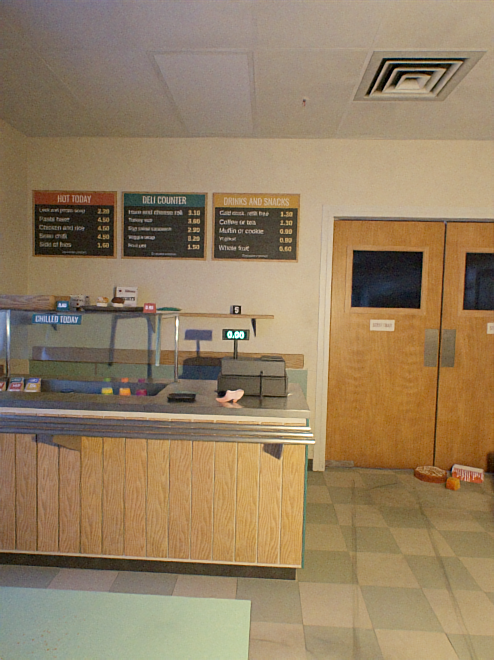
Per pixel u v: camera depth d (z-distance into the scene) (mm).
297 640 1877
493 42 2265
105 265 3792
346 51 2379
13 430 1927
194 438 1890
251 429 2164
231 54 2432
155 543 2220
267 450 2166
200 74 2663
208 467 2185
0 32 2288
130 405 2169
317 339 3741
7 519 2250
